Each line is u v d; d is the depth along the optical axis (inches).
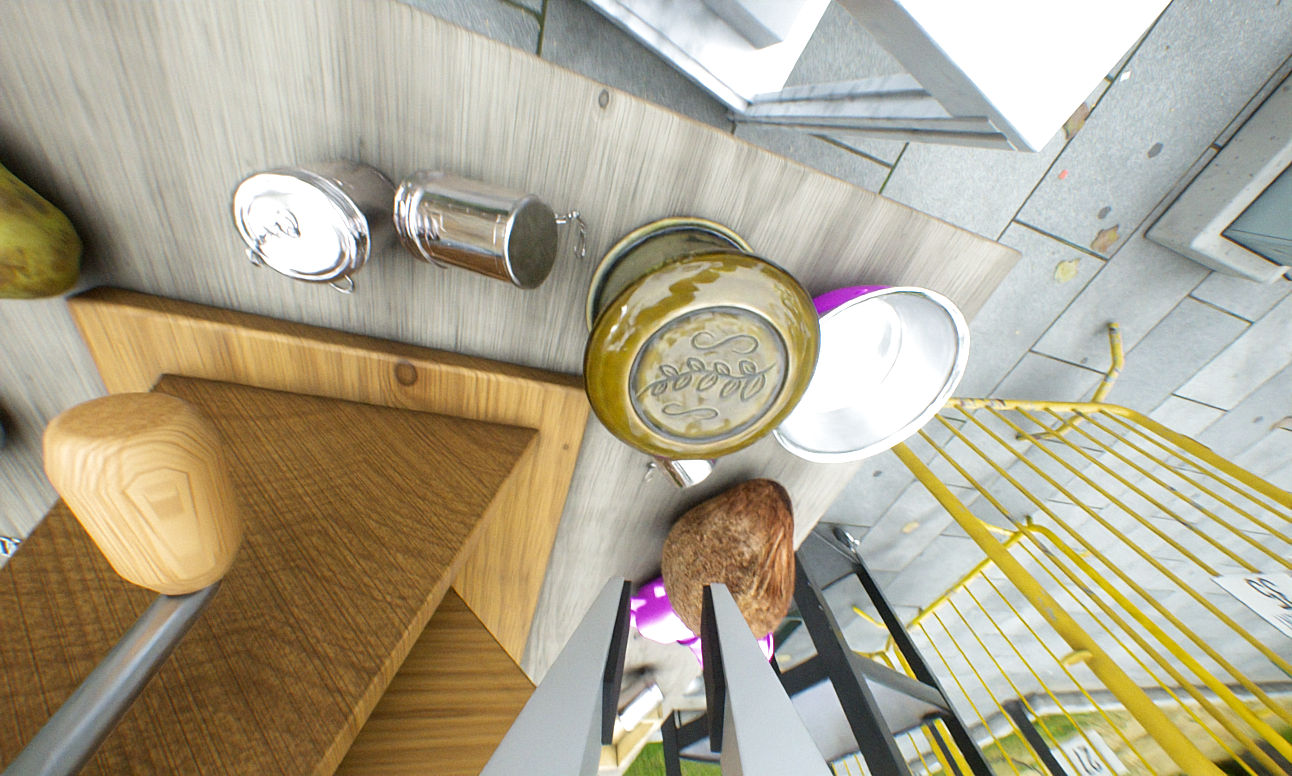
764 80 27.63
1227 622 27.40
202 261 8.33
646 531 15.32
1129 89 36.59
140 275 8.32
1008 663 122.93
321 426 8.82
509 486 9.60
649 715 22.81
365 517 7.47
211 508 4.47
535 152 8.07
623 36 29.77
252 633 5.64
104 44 6.46
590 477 13.32
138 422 3.81
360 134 7.53
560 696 2.66
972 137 12.70
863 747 31.16
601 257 9.39
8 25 6.21
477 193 6.76
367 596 6.44
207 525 4.50
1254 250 42.64
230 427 8.12
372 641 5.98
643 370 7.39
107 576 5.66
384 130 7.55
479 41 7.05
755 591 11.53
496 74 7.32
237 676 5.24
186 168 7.46
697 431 8.41
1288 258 40.98
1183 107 38.14
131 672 4.29
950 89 11.11
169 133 7.16
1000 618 102.21
